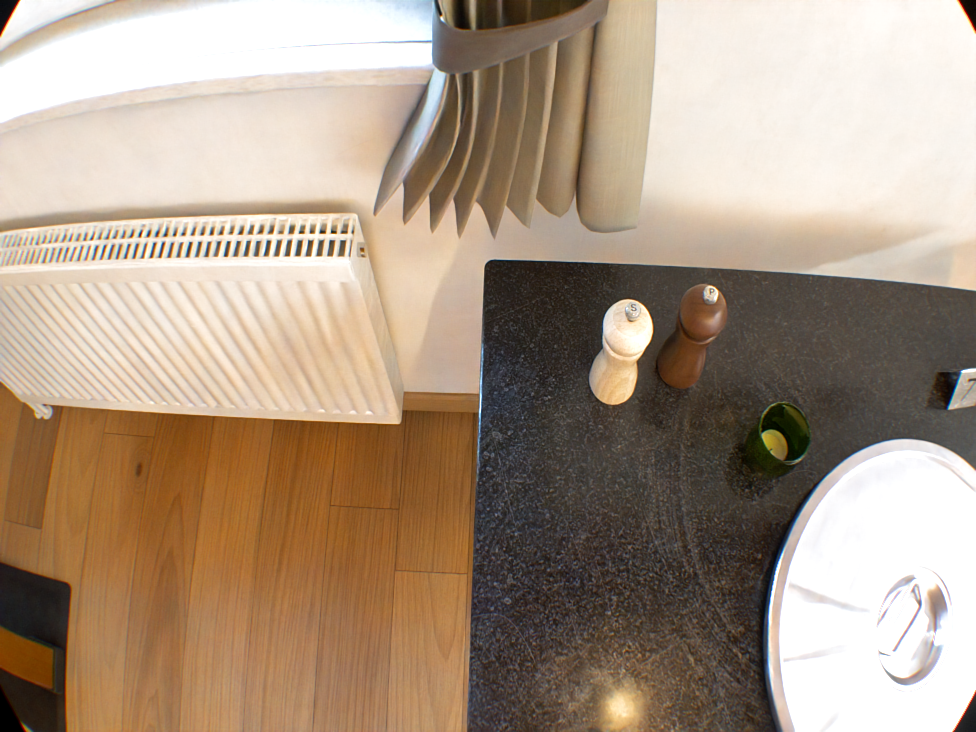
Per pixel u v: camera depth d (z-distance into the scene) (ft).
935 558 2.357
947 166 2.778
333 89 2.704
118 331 3.744
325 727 4.450
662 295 2.899
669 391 2.732
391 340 4.505
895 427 2.653
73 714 4.350
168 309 3.518
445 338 4.460
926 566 2.348
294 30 2.532
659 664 2.330
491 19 2.108
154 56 2.523
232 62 2.476
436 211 2.876
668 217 3.337
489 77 2.356
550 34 1.980
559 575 2.462
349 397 4.424
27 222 3.392
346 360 4.000
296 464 5.194
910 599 2.364
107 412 5.357
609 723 2.255
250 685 4.550
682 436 2.659
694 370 2.624
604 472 2.608
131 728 4.363
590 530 2.524
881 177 2.933
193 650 4.632
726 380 2.747
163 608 4.745
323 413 4.636
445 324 4.308
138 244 3.259
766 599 2.406
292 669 4.605
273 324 3.659
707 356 2.789
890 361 2.772
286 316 3.571
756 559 2.466
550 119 2.585
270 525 5.010
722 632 2.366
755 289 2.910
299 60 2.462
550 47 2.145
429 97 2.434
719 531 2.512
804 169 2.960
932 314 2.864
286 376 4.214
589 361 2.785
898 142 2.717
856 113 2.618
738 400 2.713
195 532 4.980
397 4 2.574
